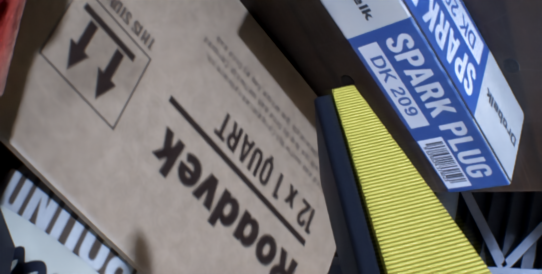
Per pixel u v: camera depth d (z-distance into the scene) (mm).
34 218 216
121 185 213
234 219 239
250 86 253
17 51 197
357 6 196
